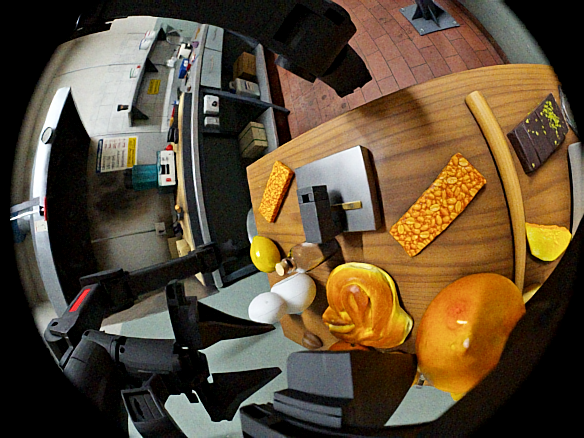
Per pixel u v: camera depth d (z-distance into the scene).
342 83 0.173
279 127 1.565
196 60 0.814
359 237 0.223
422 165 0.156
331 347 0.222
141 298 0.646
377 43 0.780
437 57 0.553
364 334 0.179
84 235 0.584
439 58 0.547
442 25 0.407
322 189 0.188
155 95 1.062
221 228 1.504
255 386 0.105
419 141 0.153
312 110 1.273
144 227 1.002
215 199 1.497
